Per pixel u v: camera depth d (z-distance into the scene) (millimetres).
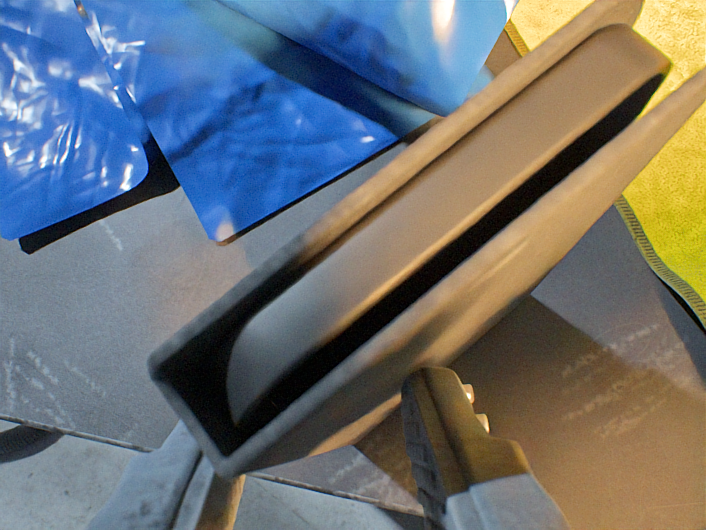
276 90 261
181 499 83
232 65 259
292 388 130
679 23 259
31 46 272
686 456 216
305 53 270
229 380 75
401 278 74
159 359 71
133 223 259
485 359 231
